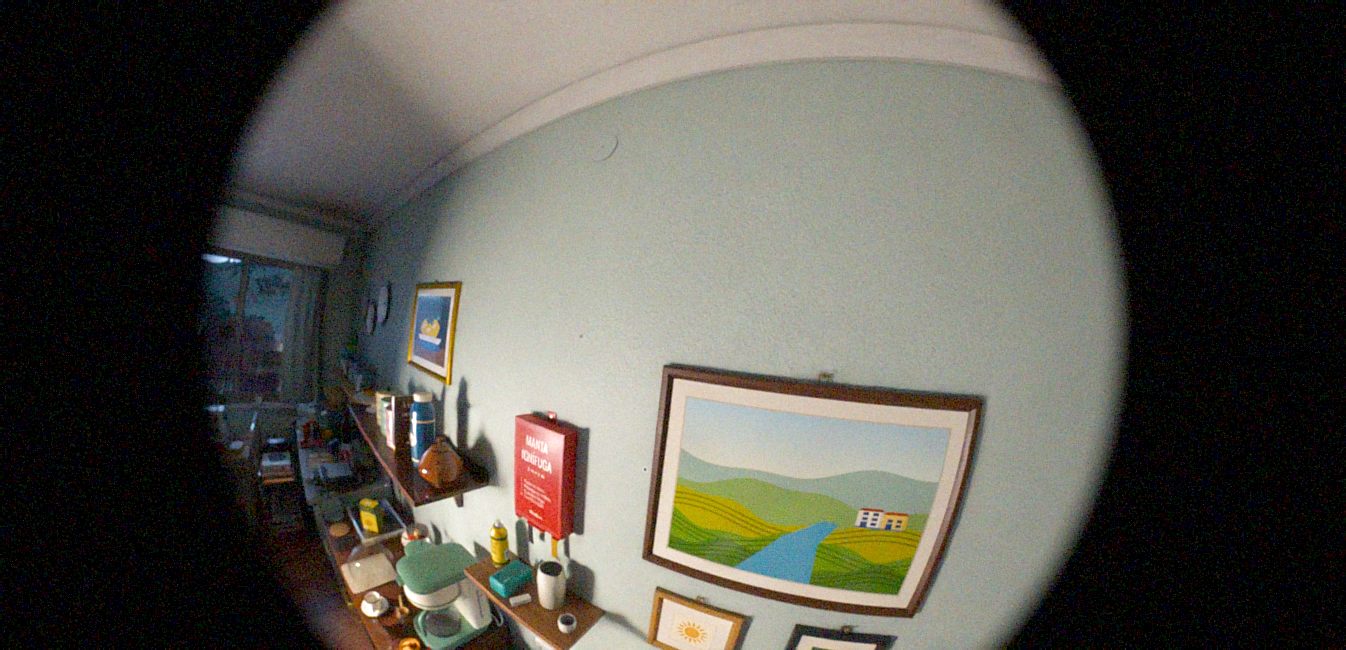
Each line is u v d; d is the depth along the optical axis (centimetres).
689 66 58.6
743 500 46.9
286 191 103.9
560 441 59.9
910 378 38.4
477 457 80.7
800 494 43.1
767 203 50.8
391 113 70.1
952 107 35.0
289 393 134.3
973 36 26.8
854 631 34.4
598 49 57.8
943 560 30.5
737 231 52.9
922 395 36.2
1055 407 24.9
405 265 124.0
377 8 30.1
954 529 30.9
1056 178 24.9
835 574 38.1
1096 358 20.8
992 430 30.7
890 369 40.0
